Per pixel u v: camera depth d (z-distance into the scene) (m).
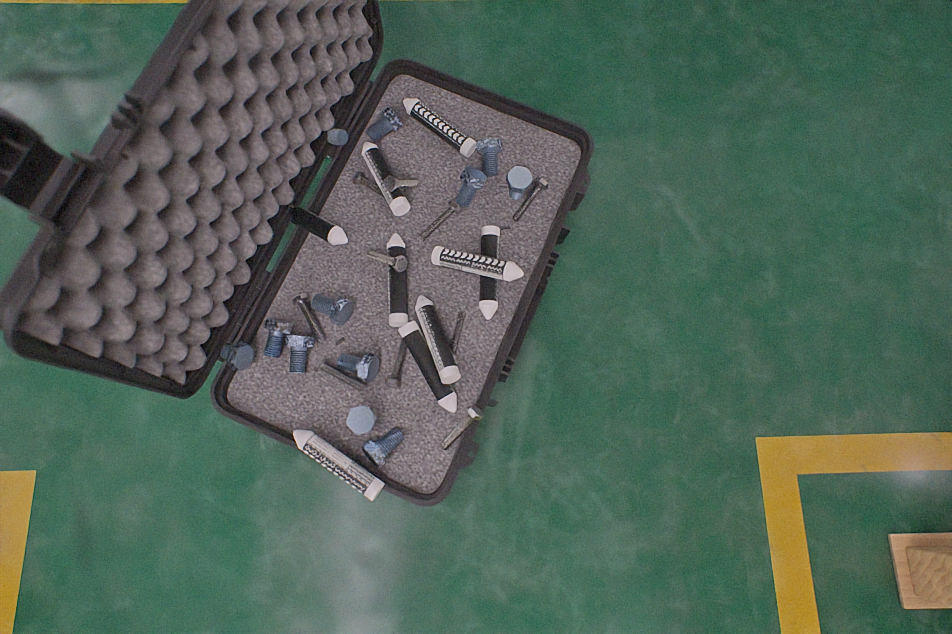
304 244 0.727
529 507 0.783
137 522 0.769
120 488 0.778
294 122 0.650
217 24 0.470
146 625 0.740
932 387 0.831
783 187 0.899
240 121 0.542
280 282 0.709
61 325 0.433
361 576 0.759
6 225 0.861
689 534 0.778
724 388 0.825
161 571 0.755
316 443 0.629
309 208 0.715
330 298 0.711
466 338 0.703
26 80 0.916
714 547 0.775
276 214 0.696
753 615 0.756
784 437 0.810
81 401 0.804
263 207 0.656
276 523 0.772
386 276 0.719
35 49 0.930
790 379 0.830
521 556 0.768
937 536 0.778
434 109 0.774
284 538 0.768
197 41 0.448
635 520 0.781
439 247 0.708
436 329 0.673
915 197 0.899
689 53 0.951
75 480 0.779
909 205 0.896
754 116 0.927
